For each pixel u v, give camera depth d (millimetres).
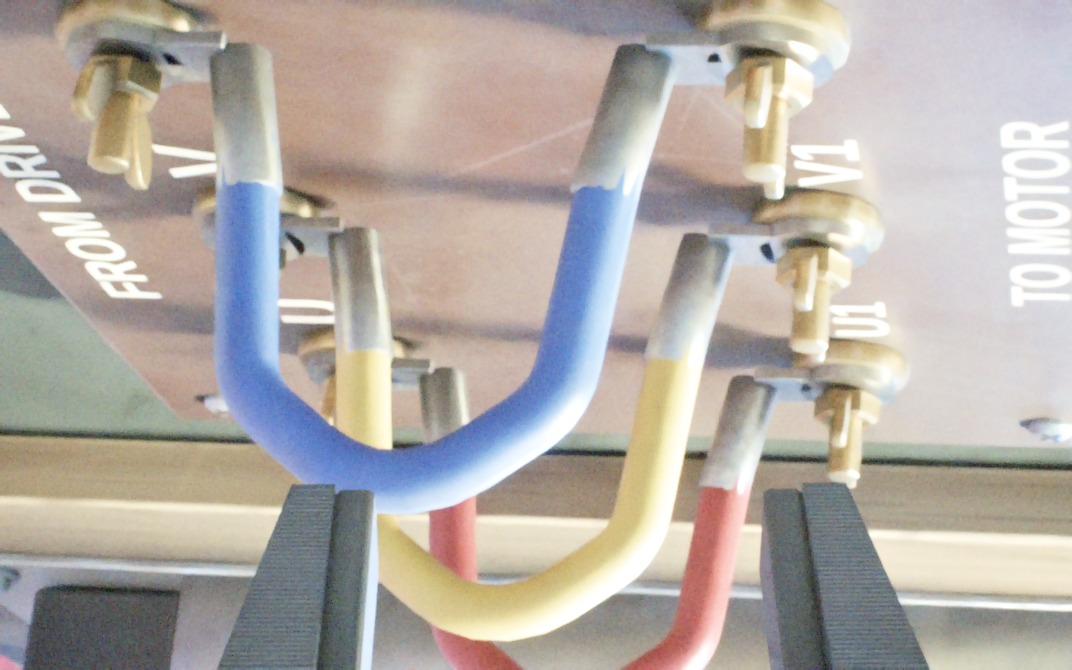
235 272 368
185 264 478
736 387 491
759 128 364
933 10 364
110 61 379
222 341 366
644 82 367
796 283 414
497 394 530
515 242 455
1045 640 652
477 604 415
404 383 508
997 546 618
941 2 361
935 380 500
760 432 489
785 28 362
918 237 437
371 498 141
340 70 398
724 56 368
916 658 127
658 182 426
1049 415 512
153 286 490
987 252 441
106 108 382
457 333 499
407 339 505
